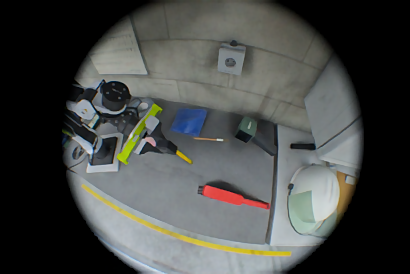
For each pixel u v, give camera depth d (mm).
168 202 442
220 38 364
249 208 440
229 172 510
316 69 345
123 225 1008
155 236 997
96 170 460
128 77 600
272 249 952
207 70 490
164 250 934
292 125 627
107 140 524
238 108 638
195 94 625
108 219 1012
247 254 940
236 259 917
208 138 576
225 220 417
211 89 575
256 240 378
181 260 898
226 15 292
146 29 361
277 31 293
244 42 357
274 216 421
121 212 1074
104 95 201
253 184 487
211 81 535
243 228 402
